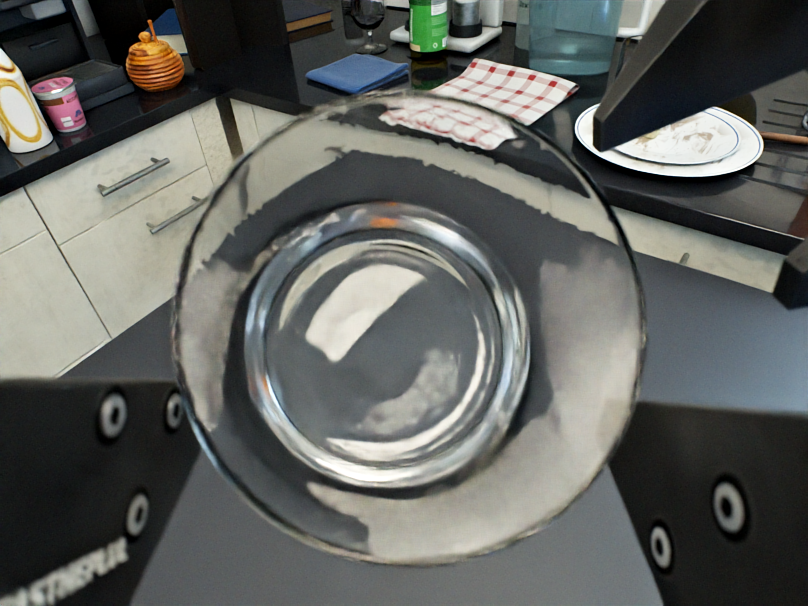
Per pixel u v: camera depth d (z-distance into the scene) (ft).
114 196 3.629
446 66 3.806
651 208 2.481
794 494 0.188
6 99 2.998
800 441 0.186
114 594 0.250
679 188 2.494
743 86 0.552
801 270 0.358
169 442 0.305
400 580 1.476
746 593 0.211
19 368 3.522
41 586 0.195
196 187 4.129
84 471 0.222
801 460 0.185
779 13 0.509
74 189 3.400
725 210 2.346
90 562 0.227
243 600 1.462
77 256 3.570
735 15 0.497
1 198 3.087
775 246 2.252
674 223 2.457
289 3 5.001
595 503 1.602
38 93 3.180
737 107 3.071
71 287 3.613
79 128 3.399
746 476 0.214
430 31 3.671
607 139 0.547
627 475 0.325
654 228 2.609
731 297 2.200
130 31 4.761
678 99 0.540
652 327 2.105
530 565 1.484
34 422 0.190
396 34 4.181
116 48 4.600
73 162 3.271
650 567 0.291
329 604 1.442
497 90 3.395
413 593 1.450
